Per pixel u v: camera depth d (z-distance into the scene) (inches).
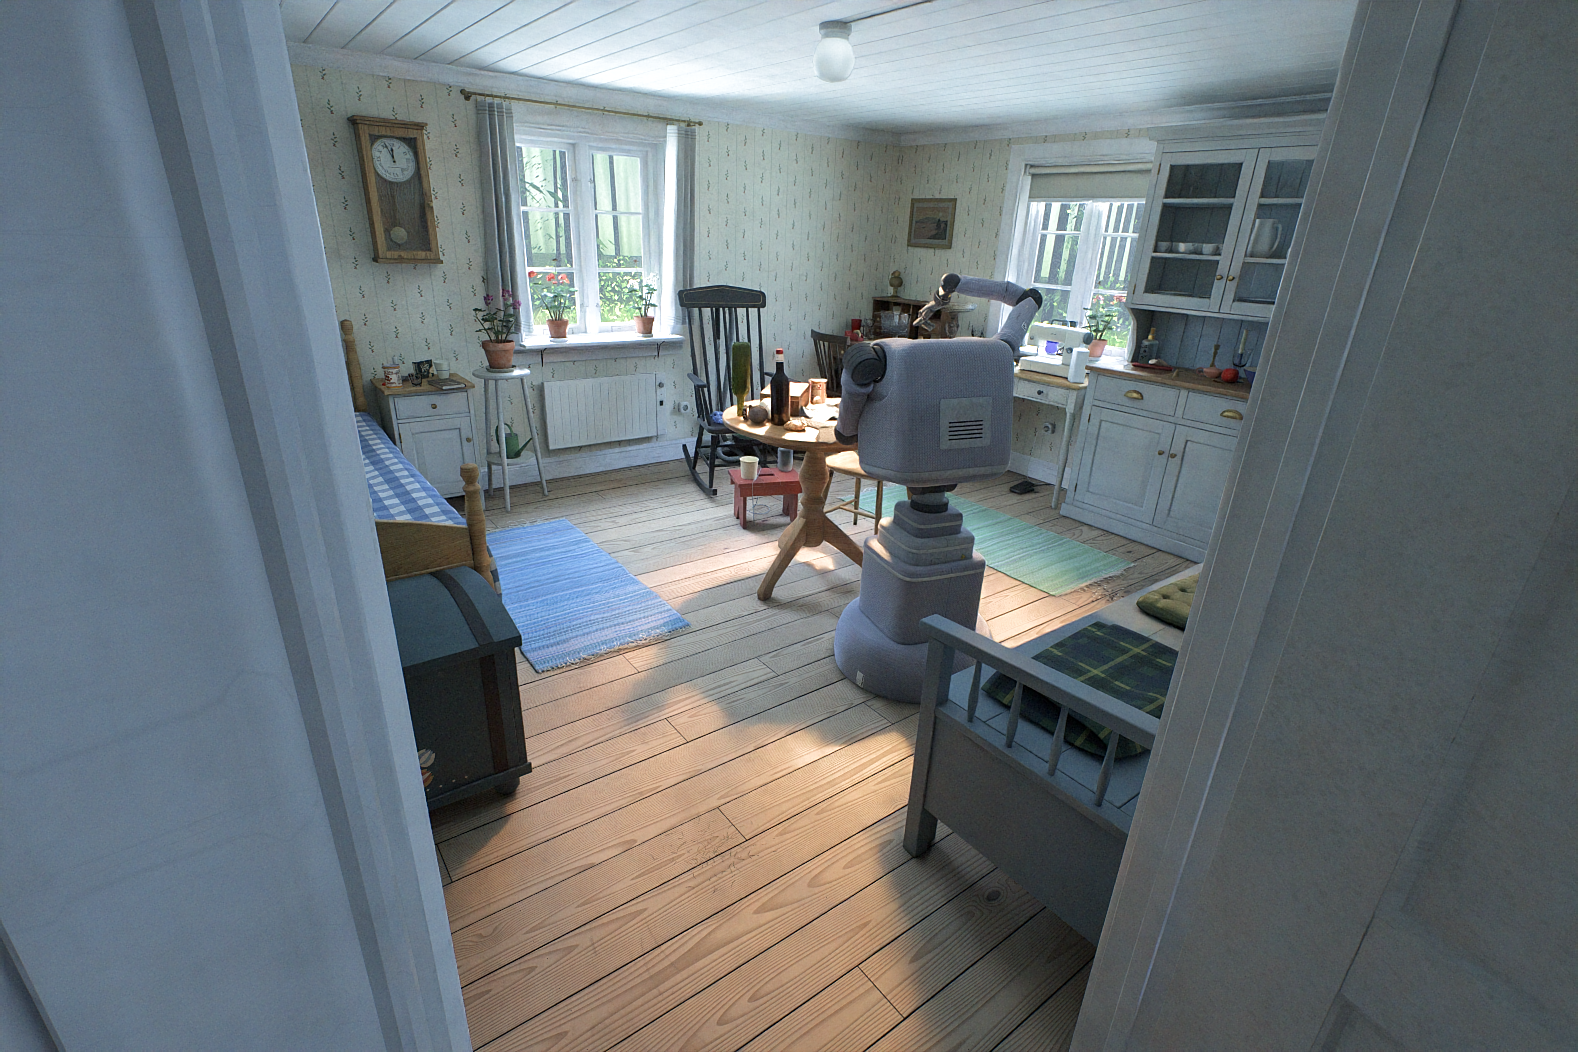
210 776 9.00
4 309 6.70
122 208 6.93
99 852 8.50
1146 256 150.50
